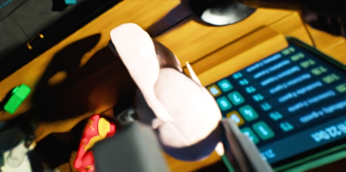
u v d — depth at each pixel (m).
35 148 0.497
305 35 0.373
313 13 0.172
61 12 1.406
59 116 0.480
